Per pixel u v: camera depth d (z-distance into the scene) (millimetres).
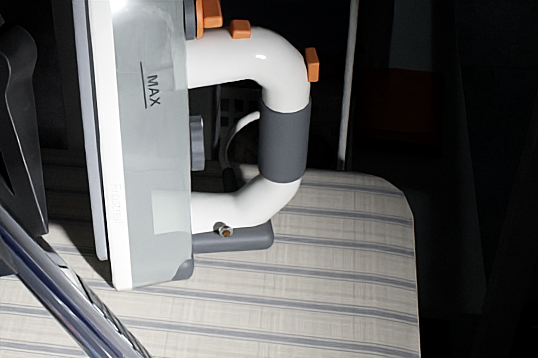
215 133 856
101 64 603
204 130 849
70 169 814
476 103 2168
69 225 766
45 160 826
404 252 721
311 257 721
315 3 2089
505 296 1448
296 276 709
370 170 1784
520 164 1334
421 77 1919
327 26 2025
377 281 700
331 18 2044
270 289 702
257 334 674
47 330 692
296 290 700
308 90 655
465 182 1741
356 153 1820
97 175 636
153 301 703
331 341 665
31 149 381
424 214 1693
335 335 668
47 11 2582
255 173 794
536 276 1633
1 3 2629
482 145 2069
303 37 2004
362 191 768
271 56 631
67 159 825
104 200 655
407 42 2055
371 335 666
